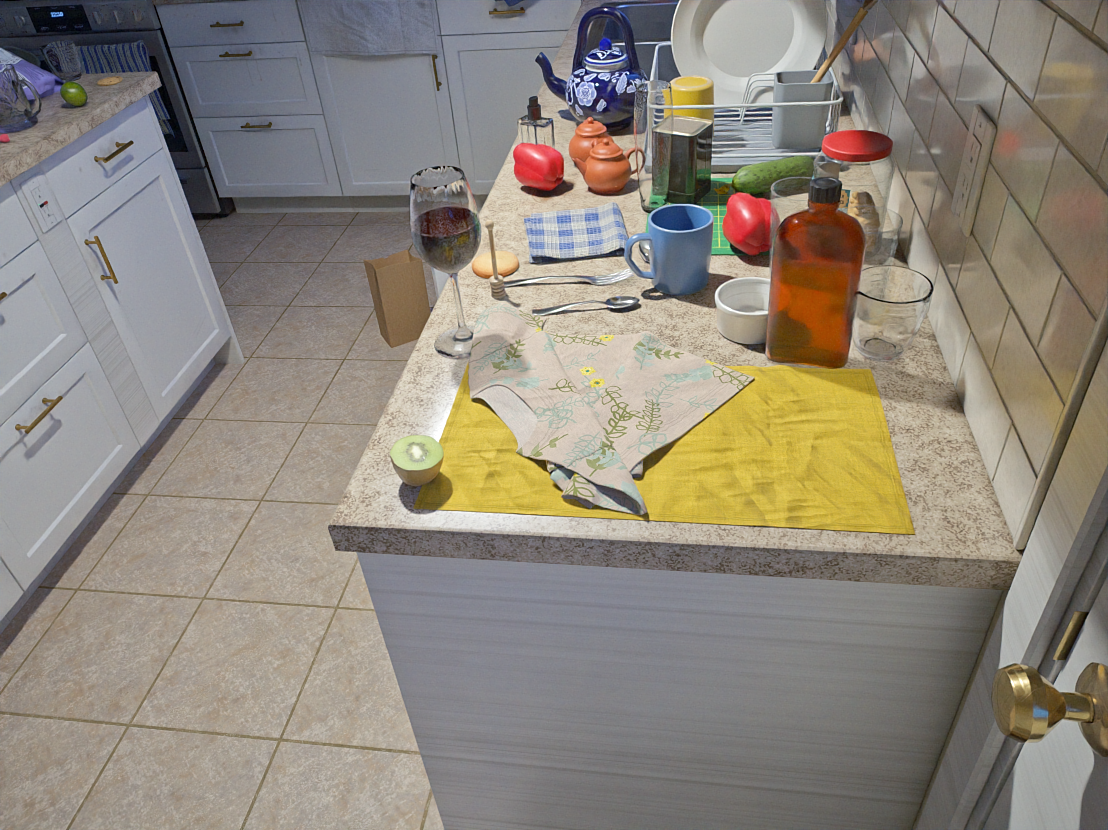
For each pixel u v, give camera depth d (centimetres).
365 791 157.2
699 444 87.7
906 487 80.7
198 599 197.6
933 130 102.9
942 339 96.6
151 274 229.8
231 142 344.6
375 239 343.1
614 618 88.5
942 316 96.9
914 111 112.2
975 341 85.6
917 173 109.7
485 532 80.4
